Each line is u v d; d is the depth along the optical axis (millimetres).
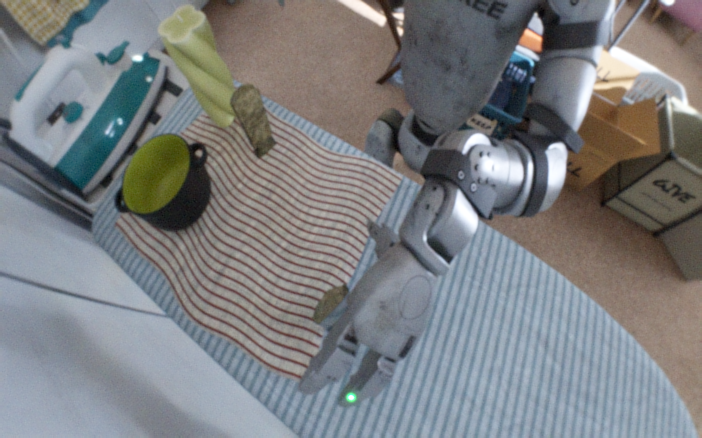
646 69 1444
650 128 1118
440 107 479
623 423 310
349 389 276
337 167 451
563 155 290
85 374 368
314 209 421
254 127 412
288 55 1808
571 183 1412
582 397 324
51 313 419
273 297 375
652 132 1103
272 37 1878
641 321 1164
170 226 377
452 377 338
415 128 608
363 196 432
